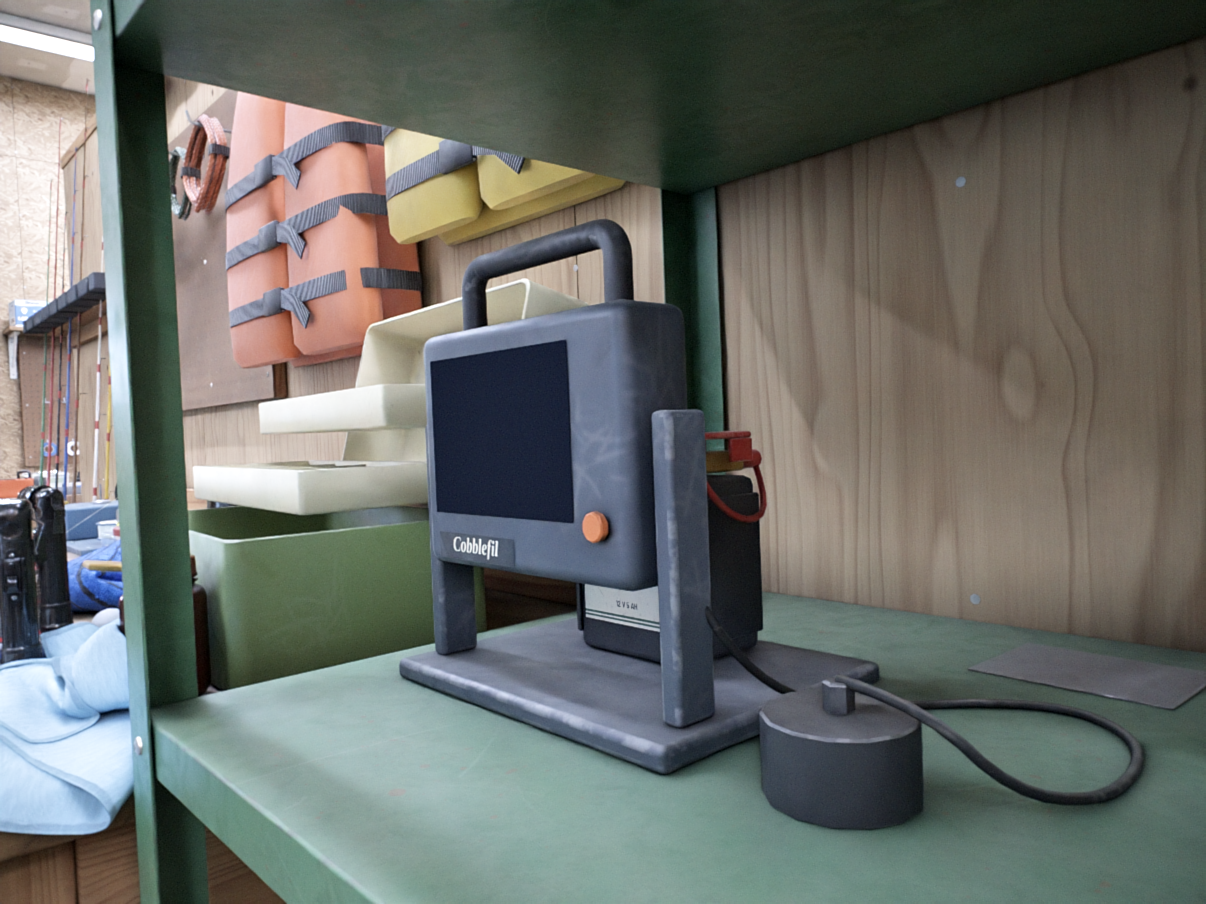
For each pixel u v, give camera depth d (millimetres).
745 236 732
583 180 843
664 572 369
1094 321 535
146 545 471
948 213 600
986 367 586
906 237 624
